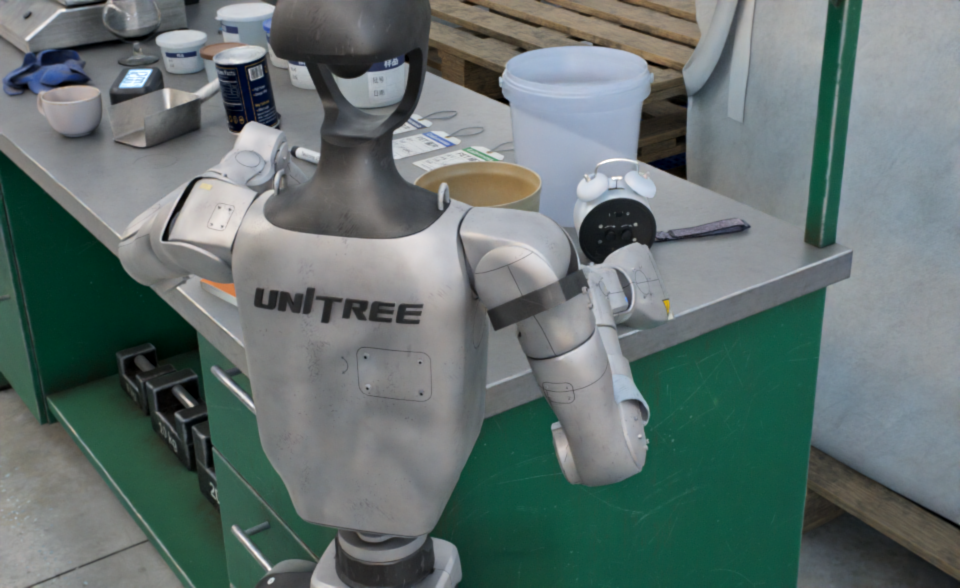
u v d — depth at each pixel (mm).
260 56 2054
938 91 2109
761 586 1831
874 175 2243
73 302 2665
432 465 1094
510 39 3177
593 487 1544
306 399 1091
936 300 2193
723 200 1805
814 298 1668
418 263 1013
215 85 2181
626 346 1461
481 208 1064
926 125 2142
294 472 1135
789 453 1758
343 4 946
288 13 957
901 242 2231
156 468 2445
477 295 1060
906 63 2124
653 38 3122
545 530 1520
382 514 1133
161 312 2789
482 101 2238
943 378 2237
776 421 1714
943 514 2343
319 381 1078
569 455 1113
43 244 2585
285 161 1412
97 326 2714
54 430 2945
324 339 1056
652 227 1584
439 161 1970
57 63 2452
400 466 1100
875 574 2424
